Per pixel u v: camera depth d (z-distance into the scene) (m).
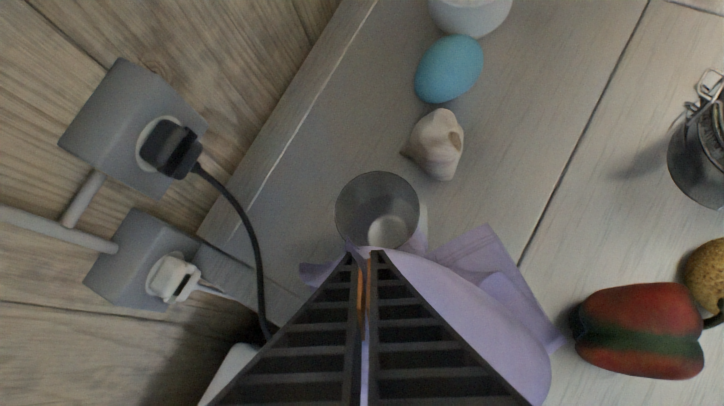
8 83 0.318
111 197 0.439
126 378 0.588
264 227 0.512
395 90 0.532
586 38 0.509
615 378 0.411
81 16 0.341
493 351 0.217
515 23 0.529
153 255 0.455
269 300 0.487
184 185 0.522
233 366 0.574
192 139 0.390
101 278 0.448
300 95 0.552
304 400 0.119
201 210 0.570
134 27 0.382
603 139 0.474
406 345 0.121
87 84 0.368
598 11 0.516
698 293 0.403
